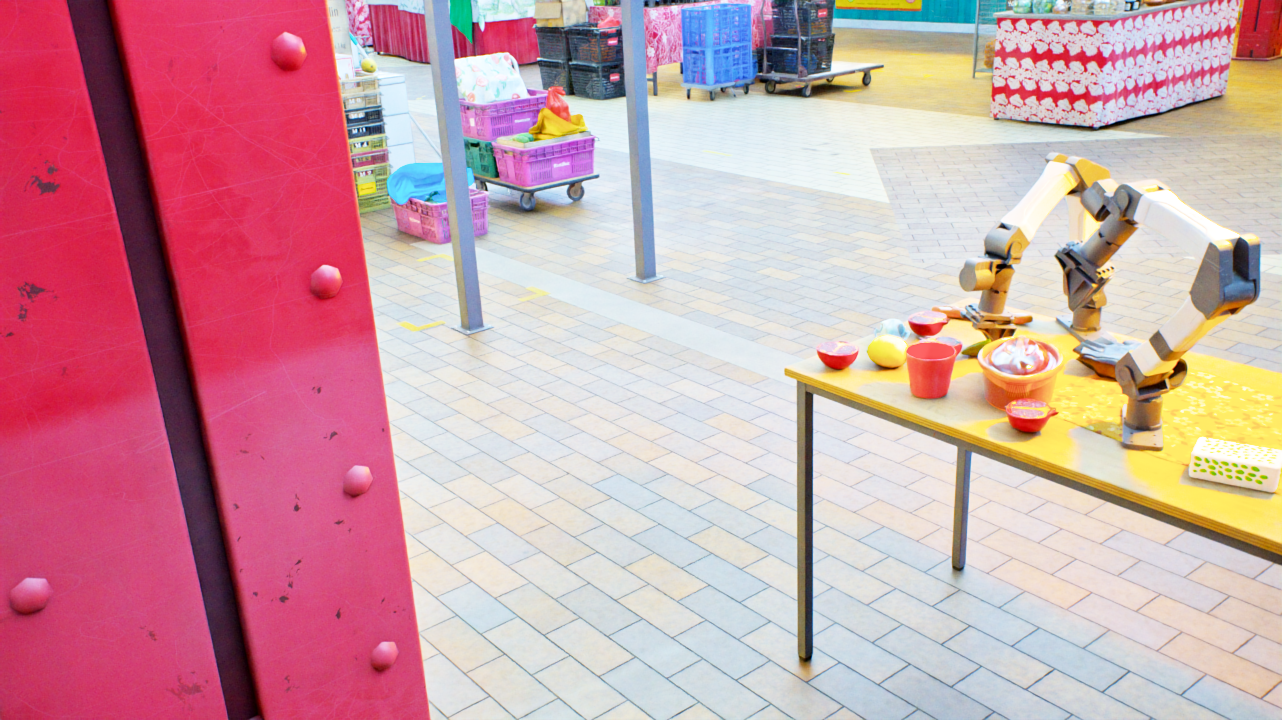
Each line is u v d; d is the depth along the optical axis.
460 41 14.973
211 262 0.786
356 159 7.715
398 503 0.929
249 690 0.902
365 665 0.949
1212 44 9.773
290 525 0.874
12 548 0.755
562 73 12.402
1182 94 9.652
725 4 11.828
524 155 7.403
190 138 0.758
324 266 0.836
